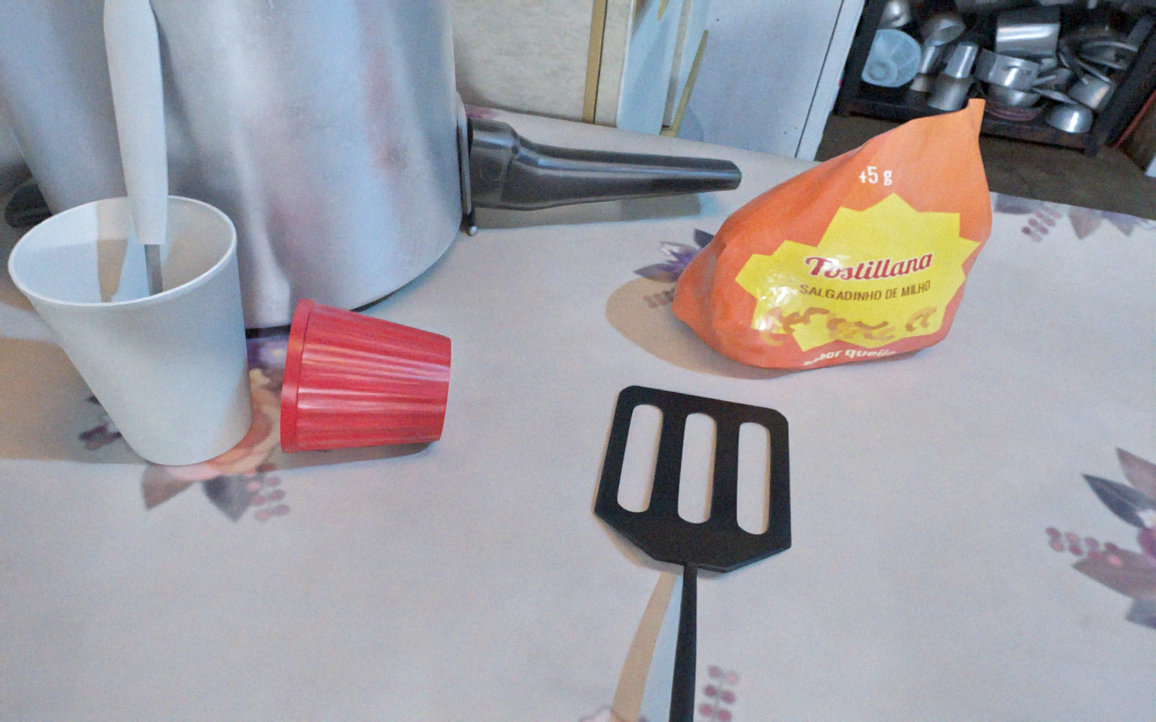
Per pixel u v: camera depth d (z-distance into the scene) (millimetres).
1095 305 500
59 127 342
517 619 311
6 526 326
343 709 280
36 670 283
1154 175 2451
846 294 398
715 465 374
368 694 285
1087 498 378
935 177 393
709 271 420
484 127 473
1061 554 352
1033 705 298
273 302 405
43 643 290
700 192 522
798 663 305
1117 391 439
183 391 322
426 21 375
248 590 312
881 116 2657
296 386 323
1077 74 2486
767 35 1719
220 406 342
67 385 389
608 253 507
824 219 390
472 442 379
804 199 396
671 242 522
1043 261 528
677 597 323
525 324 448
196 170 348
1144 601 336
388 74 364
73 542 323
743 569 335
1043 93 2501
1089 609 331
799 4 1663
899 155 390
